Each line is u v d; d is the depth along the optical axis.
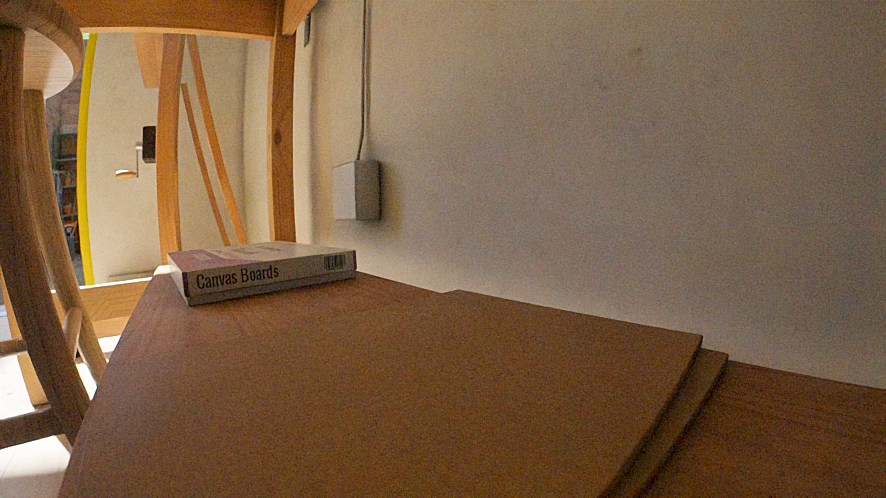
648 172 0.222
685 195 0.204
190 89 1.189
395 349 0.165
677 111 0.200
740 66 0.161
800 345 0.151
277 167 0.637
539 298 0.307
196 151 1.129
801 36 0.127
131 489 0.060
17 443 0.116
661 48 0.198
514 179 0.315
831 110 0.124
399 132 0.445
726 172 0.181
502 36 0.302
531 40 0.279
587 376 0.129
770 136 0.156
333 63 0.590
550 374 0.134
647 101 0.214
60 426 0.143
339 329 0.194
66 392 0.149
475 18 0.324
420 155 0.416
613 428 0.094
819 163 0.136
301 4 0.507
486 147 0.336
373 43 0.478
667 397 0.107
